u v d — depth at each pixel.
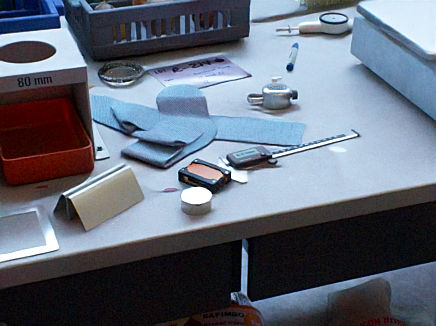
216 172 1.064
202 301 1.070
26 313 0.981
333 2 1.675
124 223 0.987
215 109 1.255
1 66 1.028
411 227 1.127
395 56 1.260
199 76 1.356
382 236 1.118
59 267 0.940
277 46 1.474
